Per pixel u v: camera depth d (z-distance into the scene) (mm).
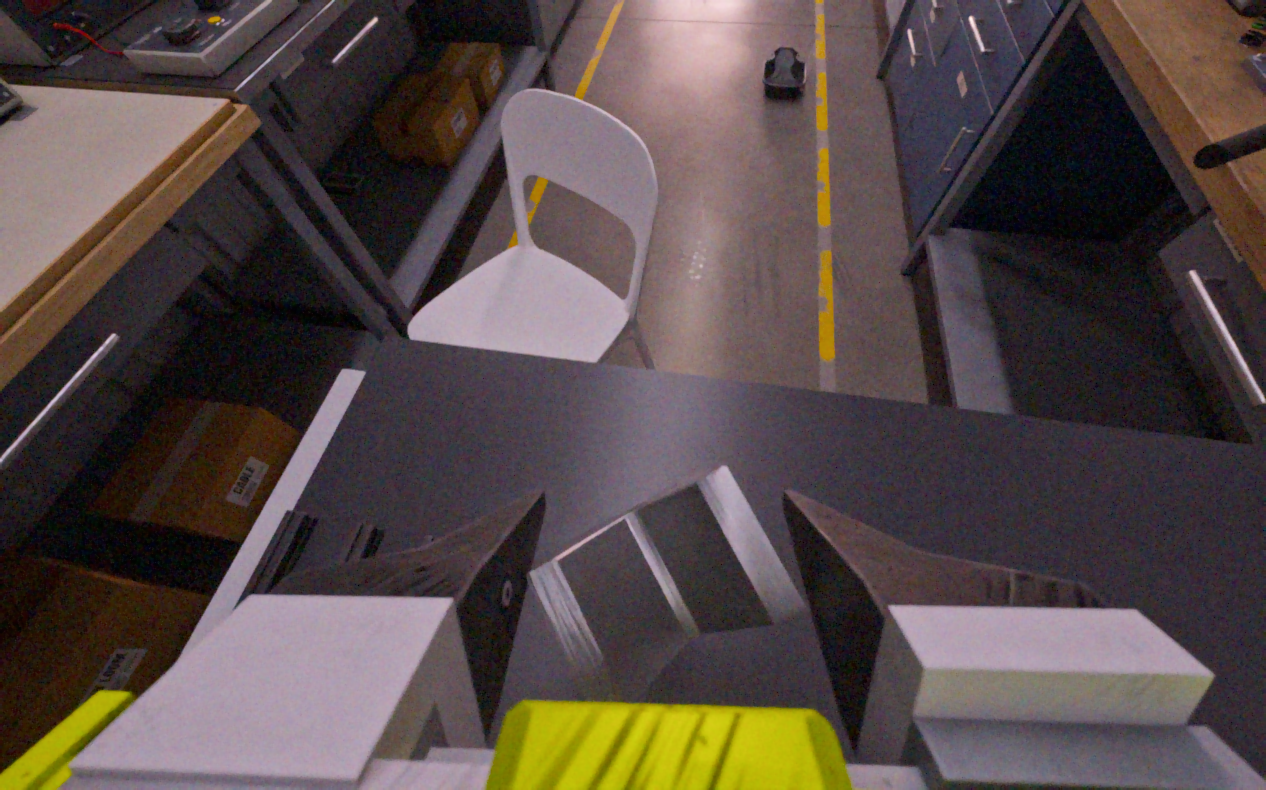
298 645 71
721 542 120
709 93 2390
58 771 66
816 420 464
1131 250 1470
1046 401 1232
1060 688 64
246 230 1647
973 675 64
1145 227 1412
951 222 1631
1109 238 1573
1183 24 811
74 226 671
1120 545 394
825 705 348
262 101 941
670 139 2210
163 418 1139
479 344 1094
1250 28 795
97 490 1225
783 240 1846
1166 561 386
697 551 127
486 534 108
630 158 889
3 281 621
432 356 524
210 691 65
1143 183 1404
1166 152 764
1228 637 358
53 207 696
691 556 129
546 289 1176
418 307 1757
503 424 477
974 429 451
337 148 1982
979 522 408
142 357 1390
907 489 425
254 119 870
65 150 770
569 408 483
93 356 686
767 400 477
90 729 70
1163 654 64
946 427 454
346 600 80
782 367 1554
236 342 1454
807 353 1577
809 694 352
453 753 70
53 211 691
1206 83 722
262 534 434
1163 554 389
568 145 984
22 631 854
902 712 70
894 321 1627
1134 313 1358
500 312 1146
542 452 460
